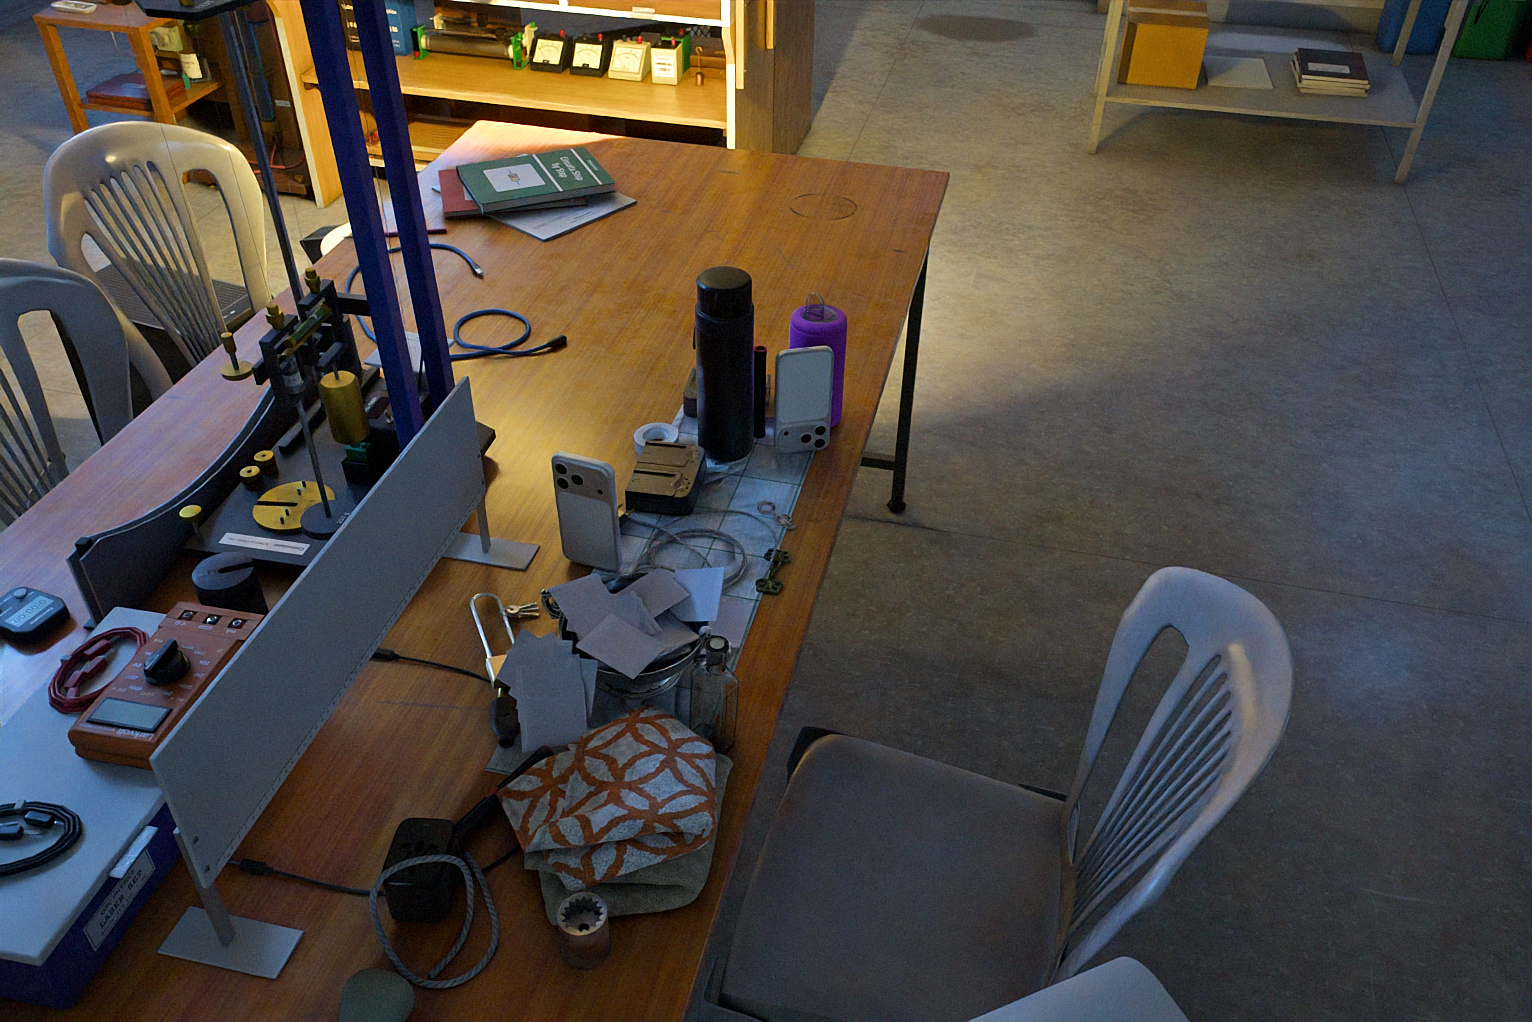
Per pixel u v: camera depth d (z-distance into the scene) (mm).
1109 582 2581
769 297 1931
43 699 1144
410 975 1017
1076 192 4104
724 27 3241
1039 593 2551
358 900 1077
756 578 1412
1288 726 2278
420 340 1468
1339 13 5413
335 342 1351
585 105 3542
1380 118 4097
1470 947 1932
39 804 1045
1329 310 3502
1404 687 2361
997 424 3032
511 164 2225
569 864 1051
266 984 1015
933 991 1383
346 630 1136
